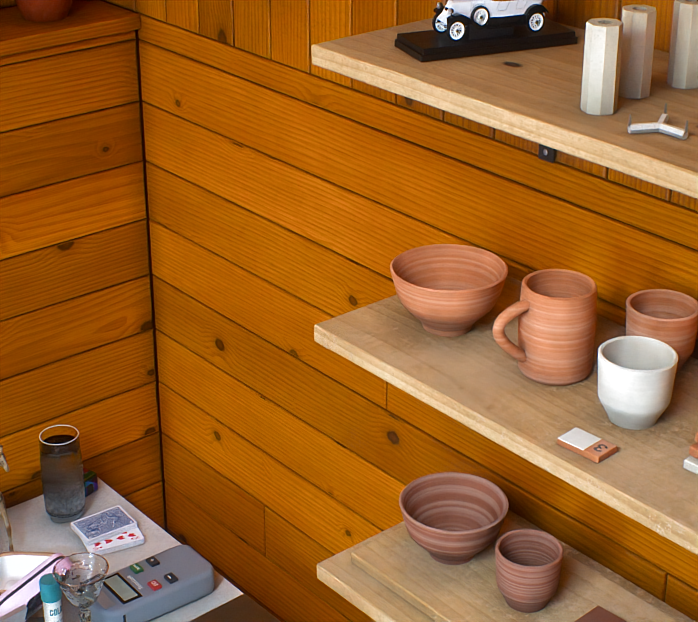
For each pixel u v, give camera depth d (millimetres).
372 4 1830
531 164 1686
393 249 1926
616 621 1627
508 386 1508
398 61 1454
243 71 2086
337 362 2092
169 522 2632
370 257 1968
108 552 2262
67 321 2365
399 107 1843
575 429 1414
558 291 1543
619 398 1407
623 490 1330
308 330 2129
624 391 1401
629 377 1392
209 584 2156
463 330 1612
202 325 2360
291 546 2324
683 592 1675
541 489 1820
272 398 2253
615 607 1665
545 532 1678
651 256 1581
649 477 1350
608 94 1293
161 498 2618
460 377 1526
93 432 2471
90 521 2309
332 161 1978
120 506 2348
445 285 1664
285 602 2385
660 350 1444
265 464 2320
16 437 2370
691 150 1215
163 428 2556
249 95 2090
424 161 1831
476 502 1785
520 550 1689
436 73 1417
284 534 2331
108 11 2275
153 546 2280
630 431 1426
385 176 1898
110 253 2379
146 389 2518
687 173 1172
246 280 2223
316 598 2306
